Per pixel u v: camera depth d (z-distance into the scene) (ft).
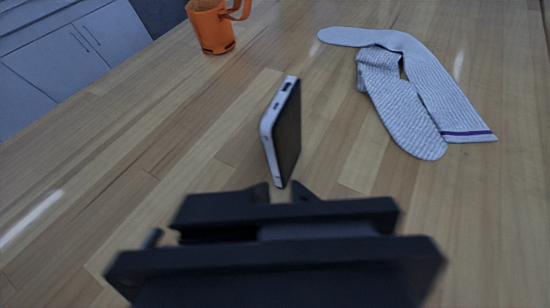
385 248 0.198
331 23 1.539
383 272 0.191
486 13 1.430
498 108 0.971
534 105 0.962
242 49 1.449
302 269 0.201
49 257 0.772
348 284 0.186
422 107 0.994
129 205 0.861
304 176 0.864
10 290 0.721
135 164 0.976
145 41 5.978
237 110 1.116
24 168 1.022
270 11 1.737
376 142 0.926
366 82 1.065
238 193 0.287
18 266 0.763
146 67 1.429
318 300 0.177
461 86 1.069
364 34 1.389
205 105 1.161
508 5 1.462
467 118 0.934
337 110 1.053
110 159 1.006
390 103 1.021
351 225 0.234
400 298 0.173
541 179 0.772
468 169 0.818
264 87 1.202
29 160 1.048
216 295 0.189
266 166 0.907
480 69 1.127
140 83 1.331
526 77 1.064
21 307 0.689
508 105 0.975
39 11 4.104
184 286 0.199
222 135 1.028
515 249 0.658
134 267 0.208
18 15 3.905
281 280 0.194
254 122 1.057
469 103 0.982
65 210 0.874
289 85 0.593
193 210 0.268
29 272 0.748
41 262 0.764
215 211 0.262
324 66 1.262
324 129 0.992
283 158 0.659
